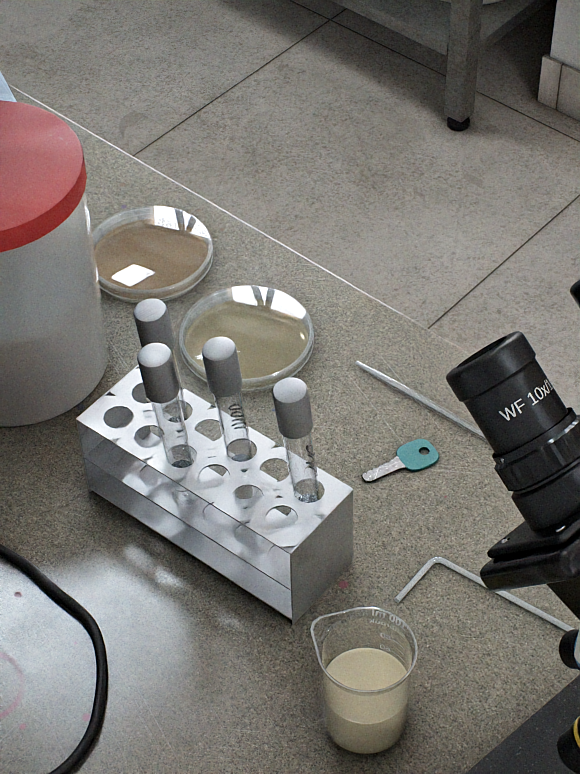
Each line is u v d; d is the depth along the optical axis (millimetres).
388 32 2776
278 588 948
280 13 2821
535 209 2456
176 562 969
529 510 555
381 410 1049
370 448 1027
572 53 2534
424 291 2340
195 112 2636
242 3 2845
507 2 2552
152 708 901
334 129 2598
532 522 557
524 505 555
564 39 2528
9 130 981
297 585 914
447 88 2541
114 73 2713
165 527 981
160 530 979
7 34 2796
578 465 546
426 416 1044
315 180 2513
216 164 2545
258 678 913
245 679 912
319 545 913
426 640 928
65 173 952
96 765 877
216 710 899
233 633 934
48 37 2787
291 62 2723
